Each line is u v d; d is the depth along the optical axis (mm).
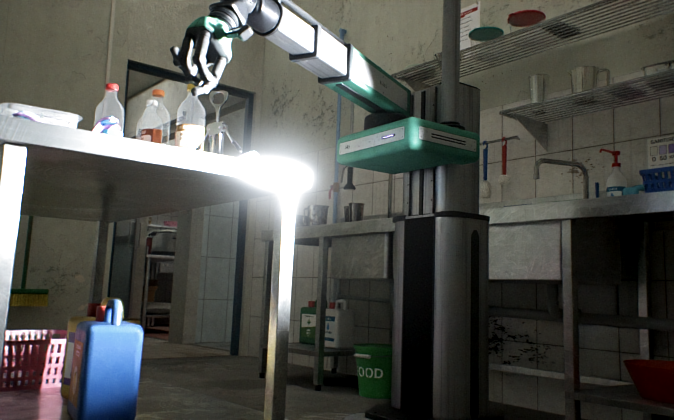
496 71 3438
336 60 1611
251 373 3942
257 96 5263
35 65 4203
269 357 1550
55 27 4303
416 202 2041
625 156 2827
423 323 1936
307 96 4787
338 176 4375
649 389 2133
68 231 4238
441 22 3799
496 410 2956
